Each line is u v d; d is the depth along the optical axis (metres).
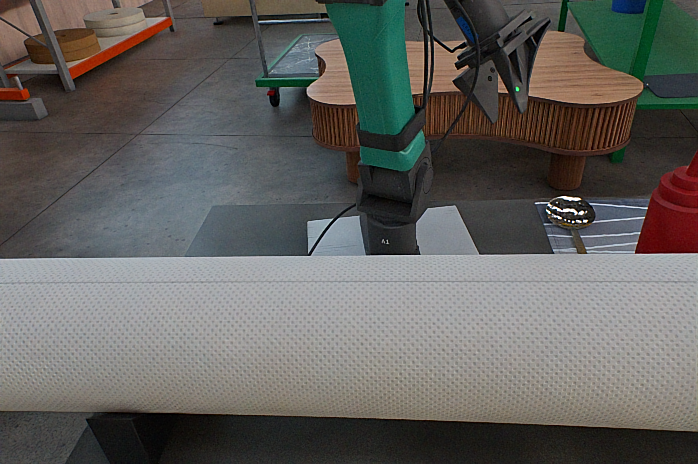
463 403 0.405
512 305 0.396
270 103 2.880
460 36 3.768
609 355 0.380
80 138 2.752
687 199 0.485
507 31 0.663
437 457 0.475
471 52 0.688
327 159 2.335
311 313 0.412
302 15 4.730
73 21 4.722
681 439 0.474
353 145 1.906
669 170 2.021
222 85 3.295
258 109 2.907
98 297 0.440
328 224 0.733
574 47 2.111
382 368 0.400
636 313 0.384
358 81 0.537
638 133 2.294
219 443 0.505
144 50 4.131
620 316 0.384
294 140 2.531
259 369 0.412
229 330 0.415
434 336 0.395
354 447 0.489
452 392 0.400
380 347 0.399
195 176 2.299
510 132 1.856
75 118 3.000
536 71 1.924
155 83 3.427
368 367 0.402
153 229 1.968
